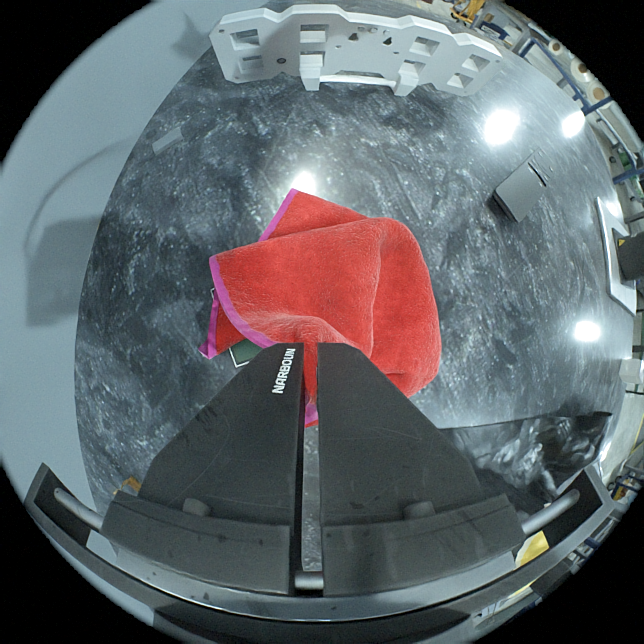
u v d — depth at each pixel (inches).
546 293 7.72
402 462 2.00
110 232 6.79
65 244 5.23
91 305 6.63
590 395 7.80
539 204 7.93
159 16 2.75
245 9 6.95
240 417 2.48
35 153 2.32
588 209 8.35
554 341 7.66
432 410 7.21
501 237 7.65
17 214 2.59
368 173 7.42
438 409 7.22
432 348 6.42
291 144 7.32
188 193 7.04
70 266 5.73
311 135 7.38
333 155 7.38
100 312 6.65
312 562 6.68
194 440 2.12
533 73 9.24
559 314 7.74
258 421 2.45
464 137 7.81
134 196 6.90
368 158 7.46
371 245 5.89
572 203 8.20
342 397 2.82
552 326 7.68
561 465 6.70
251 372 3.21
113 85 3.88
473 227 7.58
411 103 7.74
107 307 6.68
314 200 6.89
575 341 7.78
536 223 7.85
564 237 7.98
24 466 2.48
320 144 7.38
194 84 7.24
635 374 6.54
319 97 7.49
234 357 6.78
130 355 6.69
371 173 7.43
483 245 7.58
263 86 7.40
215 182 7.11
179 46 5.45
